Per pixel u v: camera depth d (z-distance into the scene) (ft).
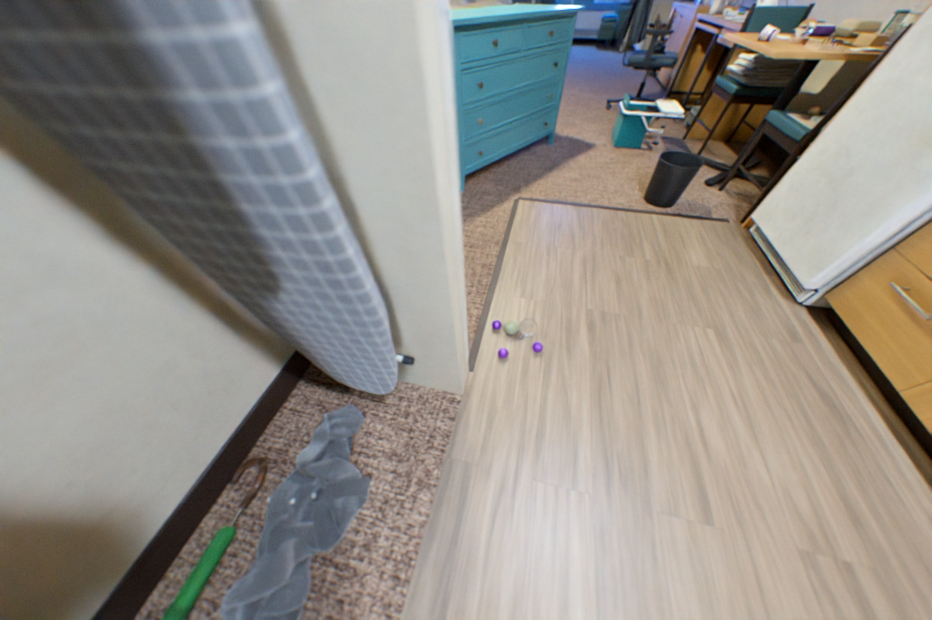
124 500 2.021
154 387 2.077
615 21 19.092
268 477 2.801
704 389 3.371
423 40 0.963
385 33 0.955
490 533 2.505
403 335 2.561
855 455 2.895
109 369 1.826
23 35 0.835
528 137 7.348
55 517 1.708
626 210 5.973
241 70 0.801
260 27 1.023
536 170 7.291
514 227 5.612
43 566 1.695
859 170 3.494
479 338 3.858
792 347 3.746
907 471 2.798
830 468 2.820
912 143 3.031
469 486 2.740
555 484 2.746
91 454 1.813
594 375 3.500
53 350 1.589
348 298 1.631
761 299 4.310
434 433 3.063
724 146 8.252
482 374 3.519
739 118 8.106
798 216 4.196
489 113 5.923
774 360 3.621
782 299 4.307
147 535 2.199
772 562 2.369
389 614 2.189
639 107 8.138
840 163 3.734
